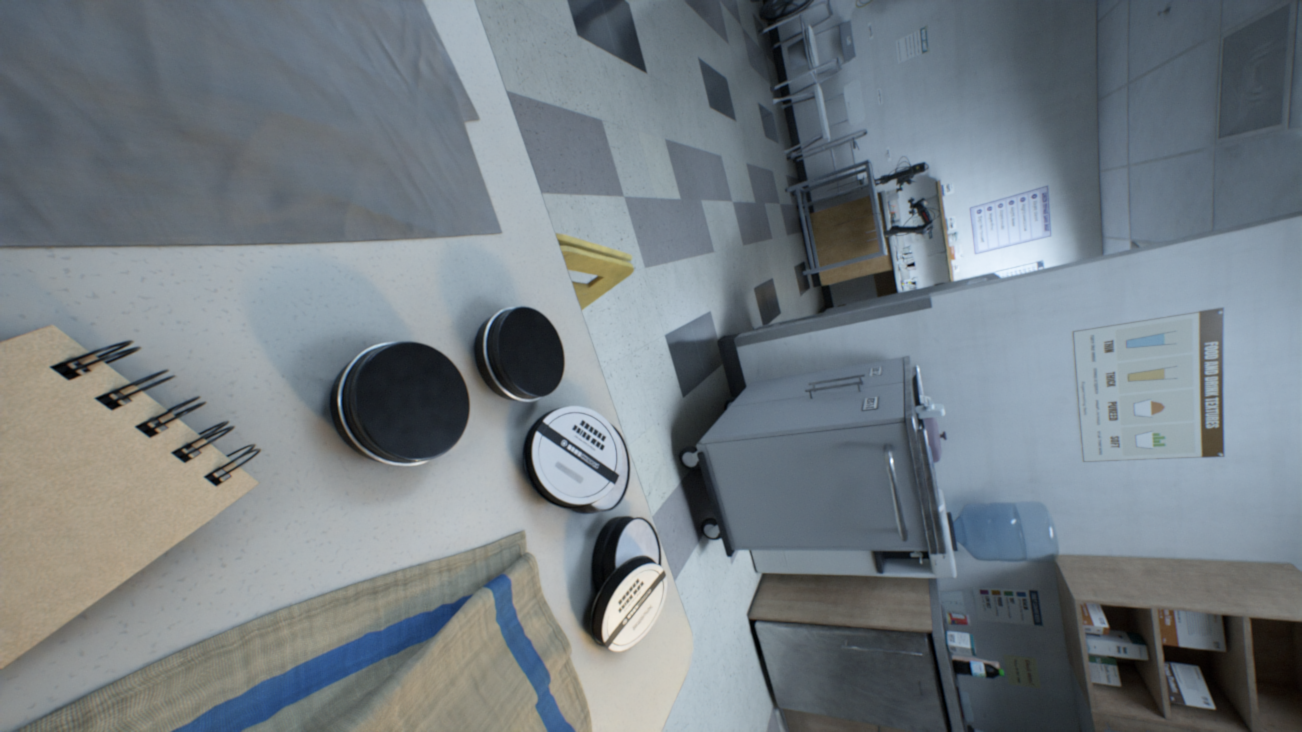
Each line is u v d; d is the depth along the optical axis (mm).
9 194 178
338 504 249
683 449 2102
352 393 241
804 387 2269
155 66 215
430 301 312
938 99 4976
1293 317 1820
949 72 4877
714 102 3302
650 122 2363
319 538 240
